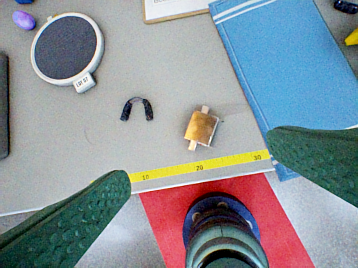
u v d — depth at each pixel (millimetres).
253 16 308
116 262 1147
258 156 276
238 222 306
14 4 396
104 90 332
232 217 312
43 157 329
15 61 372
